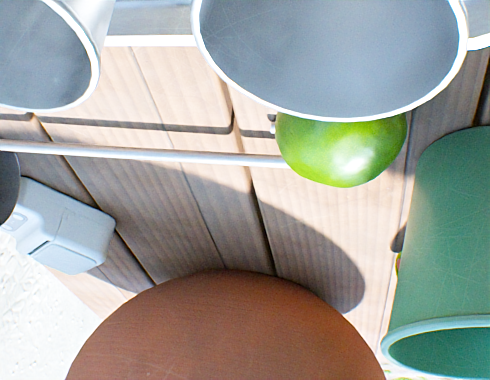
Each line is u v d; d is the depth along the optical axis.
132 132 0.416
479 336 0.359
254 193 0.476
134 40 0.298
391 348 0.330
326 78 0.195
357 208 0.445
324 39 0.202
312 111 0.190
